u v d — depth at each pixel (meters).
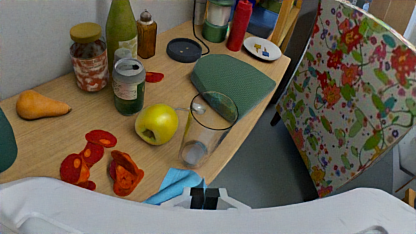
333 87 0.684
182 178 0.281
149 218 0.065
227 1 0.601
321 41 0.806
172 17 0.778
